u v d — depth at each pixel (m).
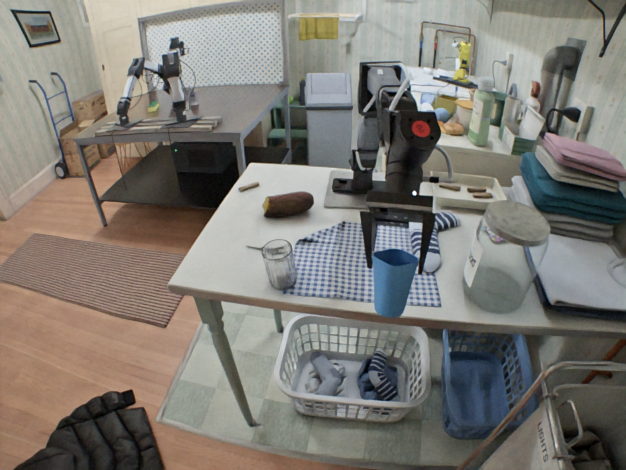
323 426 1.411
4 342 1.660
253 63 2.638
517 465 0.725
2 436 1.257
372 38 2.899
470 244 0.934
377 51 2.967
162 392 1.519
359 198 1.096
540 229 0.648
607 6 1.003
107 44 2.780
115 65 2.916
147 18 2.437
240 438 1.363
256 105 2.264
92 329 1.789
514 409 0.778
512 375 1.536
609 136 0.985
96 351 1.674
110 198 2.461
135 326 1.824
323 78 2.635
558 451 0.542
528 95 1.718
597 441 0.749
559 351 1.229
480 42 2.650
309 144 2.839
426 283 0.824
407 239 0.954
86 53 3.330
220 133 1.905
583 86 1.135
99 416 1.354
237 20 2.423
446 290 0.806
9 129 2.633
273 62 2.612
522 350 1.382
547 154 0.926
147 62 2.074
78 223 2.628
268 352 1.715
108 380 1.542
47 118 3.060
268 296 0.805
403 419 1.419
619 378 0.839
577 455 0.737
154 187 2.549
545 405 0.631
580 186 0.887
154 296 1.995
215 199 2.378
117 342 1.731
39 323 1.792
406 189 0.539
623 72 0.915
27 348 1.640
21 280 2.071
